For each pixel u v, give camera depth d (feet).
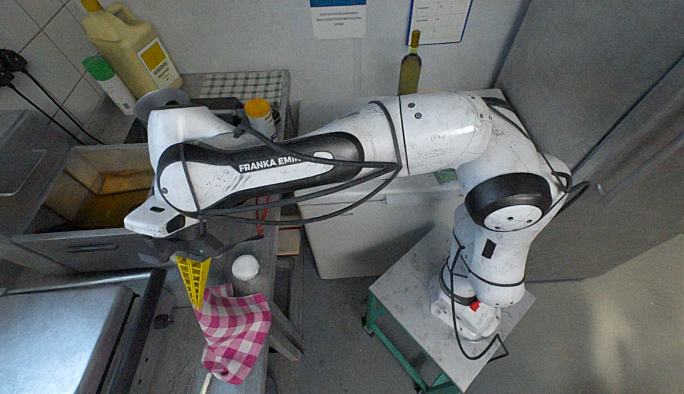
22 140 2.304
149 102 3.376
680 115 2.350
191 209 1.231
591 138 2.892
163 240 1.608
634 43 2.466
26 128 2.337
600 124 2.790
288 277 5.025
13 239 2.198
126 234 2.211
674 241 6.000
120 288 2.072
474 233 2.297
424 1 3.743
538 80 3.584
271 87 4.135
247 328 2.350
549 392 4.672
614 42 2.629
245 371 2.256
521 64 3.891
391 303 3.225
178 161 1.177
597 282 5.573
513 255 1.974
